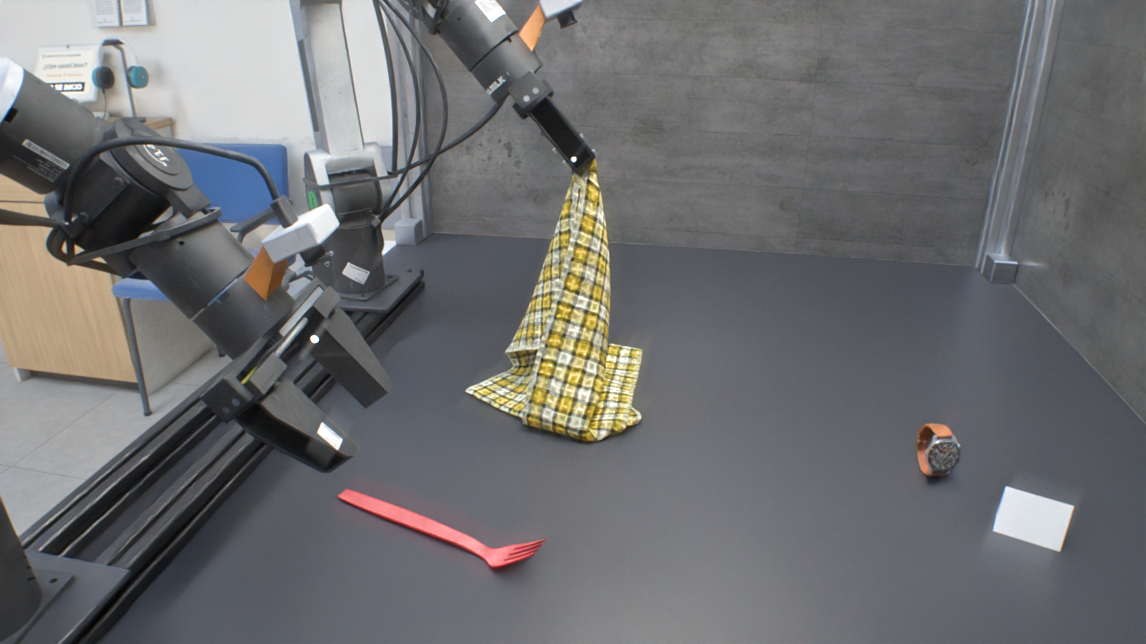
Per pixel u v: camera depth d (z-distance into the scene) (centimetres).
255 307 47.2
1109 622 50.1
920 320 98.8
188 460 68.7
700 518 61.7
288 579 54.9
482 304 103.0
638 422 74.8
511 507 63.0
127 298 236.5
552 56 117.1
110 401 259.6
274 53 245.8
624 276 113.1
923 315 100.3
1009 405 78.3
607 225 127.0
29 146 38.9
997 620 50.9
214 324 46.8
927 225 117.7
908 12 105.5
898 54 108.1
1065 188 96.2
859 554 57.5
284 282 54.0
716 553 57.9
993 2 102.8
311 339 54.1
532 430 74.0
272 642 49.4
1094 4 89.3
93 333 252.3
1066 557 56.5
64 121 40.1
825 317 99.5
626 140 120.6
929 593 53.5
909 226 118.2
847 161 115.9
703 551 58.1
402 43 87.3
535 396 72.3
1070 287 93.5
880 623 51.0
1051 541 57.5
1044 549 57.5
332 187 89.8
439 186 129.3
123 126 44.1
